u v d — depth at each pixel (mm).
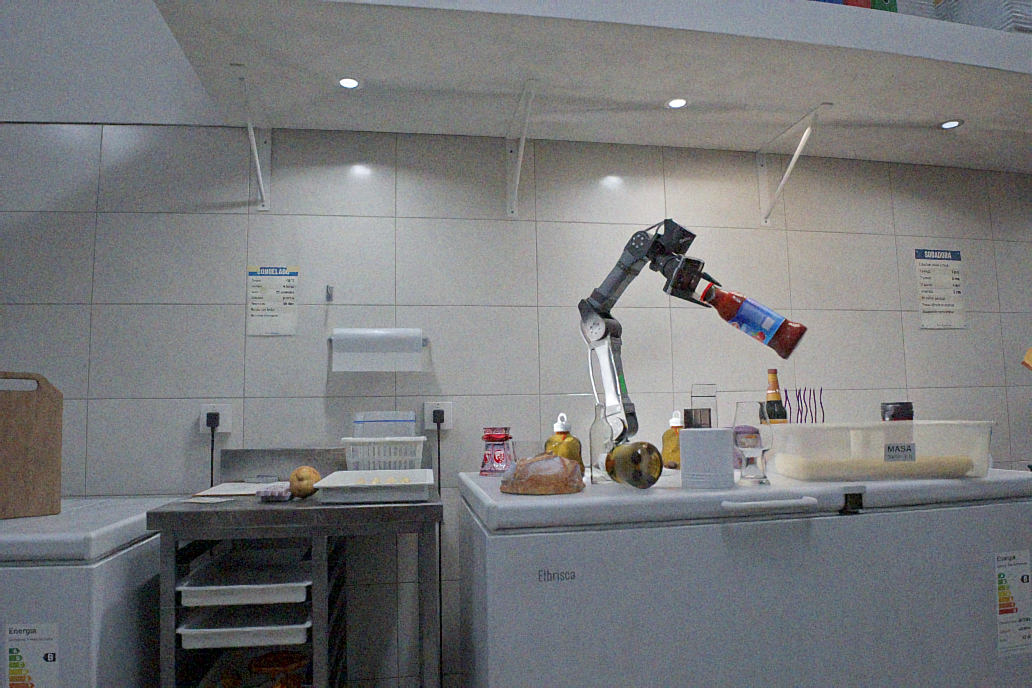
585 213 2217
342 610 1890
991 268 2468
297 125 2061
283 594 1417
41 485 1474
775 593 1329
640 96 1916
